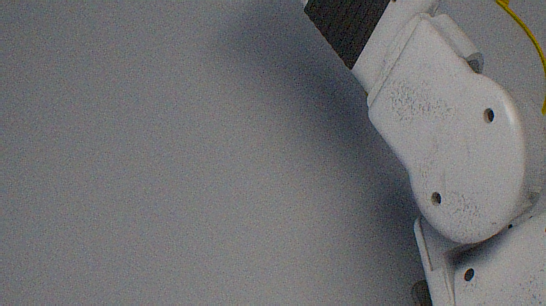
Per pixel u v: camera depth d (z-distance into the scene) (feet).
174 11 2.422
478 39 2.356
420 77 1.419
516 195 1.302
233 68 2.286
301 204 2.027
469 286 1.438
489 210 1.331
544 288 1.315
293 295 1.883
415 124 1.429
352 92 2.234
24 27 2.403
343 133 2.153
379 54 1.634
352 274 1.913
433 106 1.402
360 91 2.236
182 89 2.244
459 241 1.382
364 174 2.077
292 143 2.135
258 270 1.921
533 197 1.471
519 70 2.287
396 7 1.603
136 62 2.305
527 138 1.322
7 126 2.177
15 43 2.364
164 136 2.151
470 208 1.356
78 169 2.090
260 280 1.906
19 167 2.095
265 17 2.402
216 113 2.194
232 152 2.119
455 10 2.426
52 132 2.162
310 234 1.977
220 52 2.322
